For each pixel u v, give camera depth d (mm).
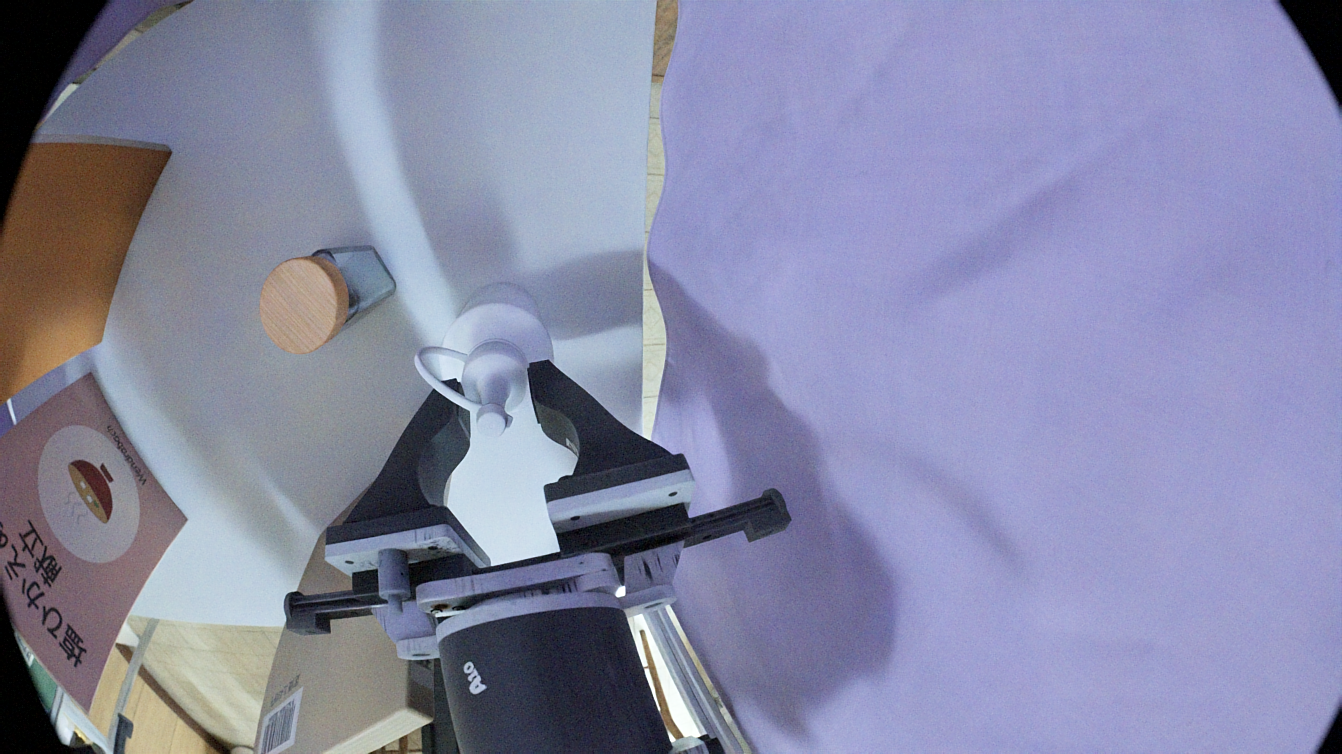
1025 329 76
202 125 114
